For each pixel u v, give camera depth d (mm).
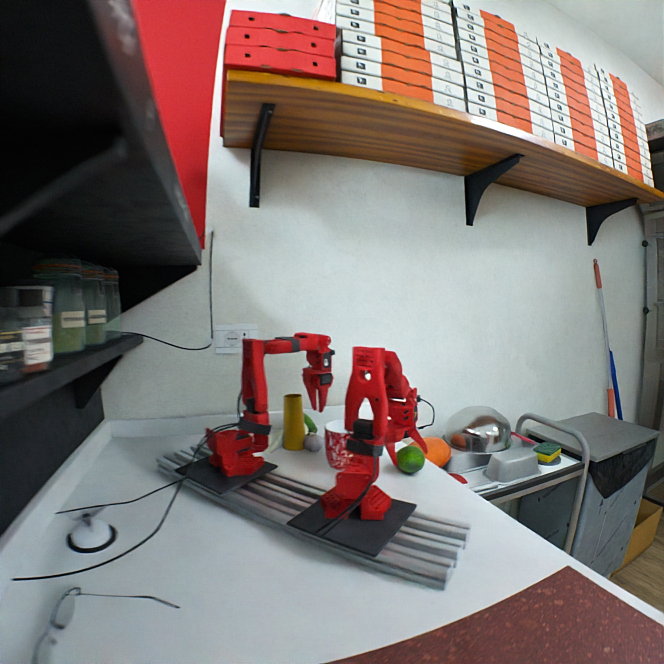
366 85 715
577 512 986
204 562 436
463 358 1246
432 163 1091
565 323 1420
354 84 706
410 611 355
